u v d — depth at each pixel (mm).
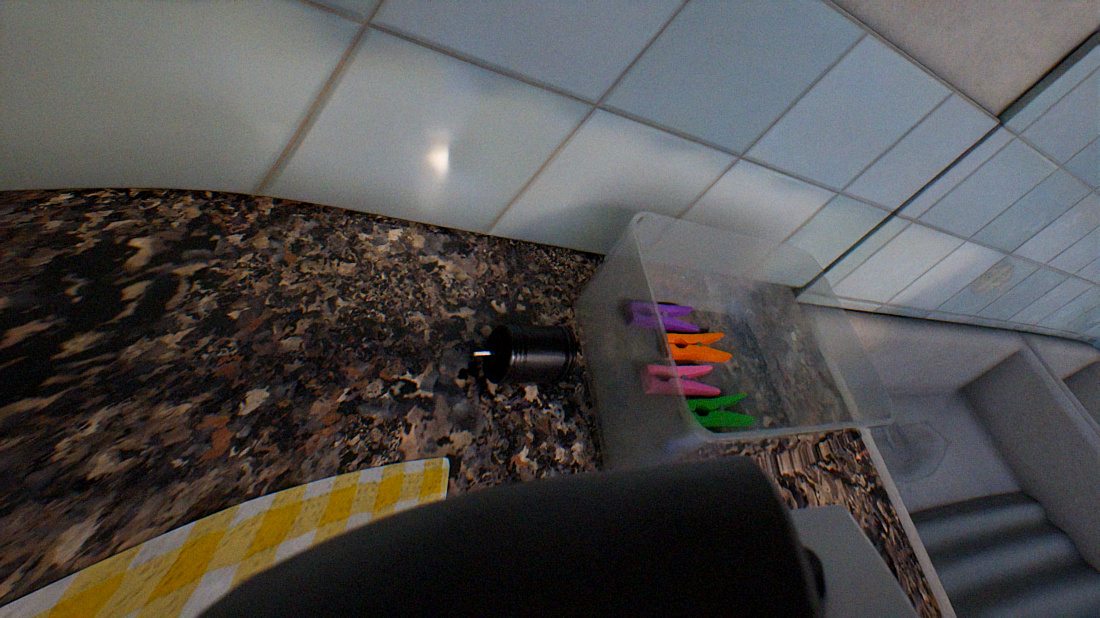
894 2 459
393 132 365
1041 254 927
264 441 296
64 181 321
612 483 56
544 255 484
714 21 396
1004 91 599
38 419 280
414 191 402
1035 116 626
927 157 611
